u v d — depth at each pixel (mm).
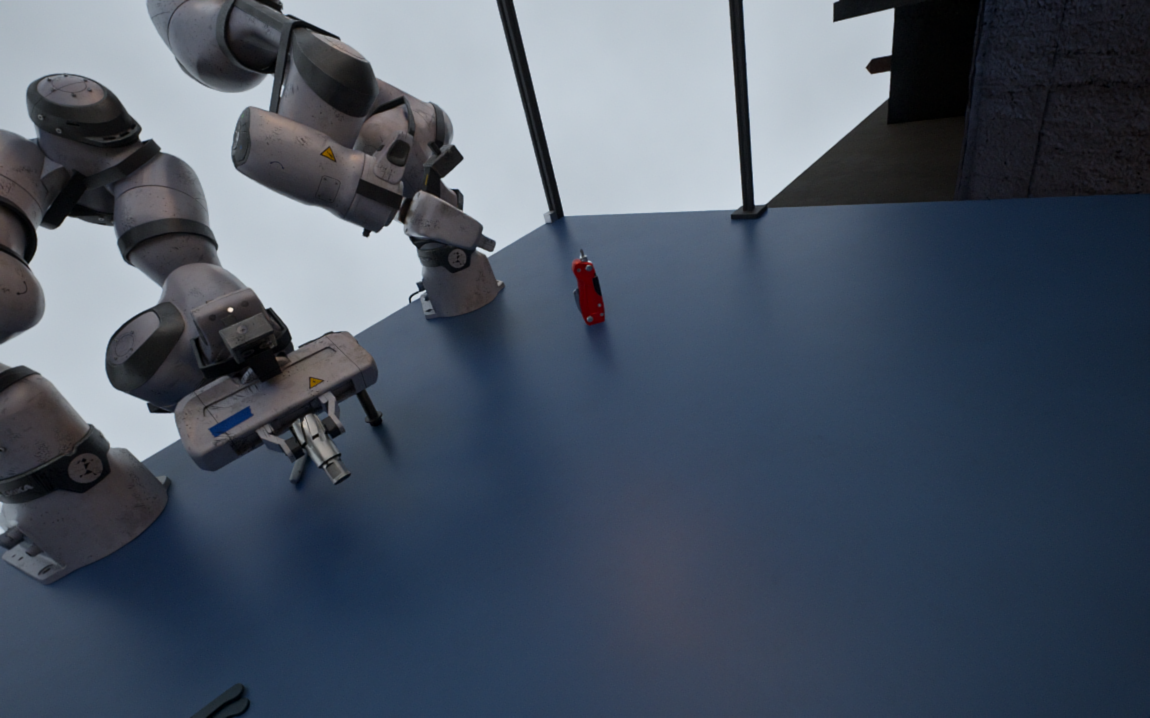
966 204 967
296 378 588
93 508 688
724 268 989
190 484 803
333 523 644
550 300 1062
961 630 377
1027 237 815
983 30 1871
